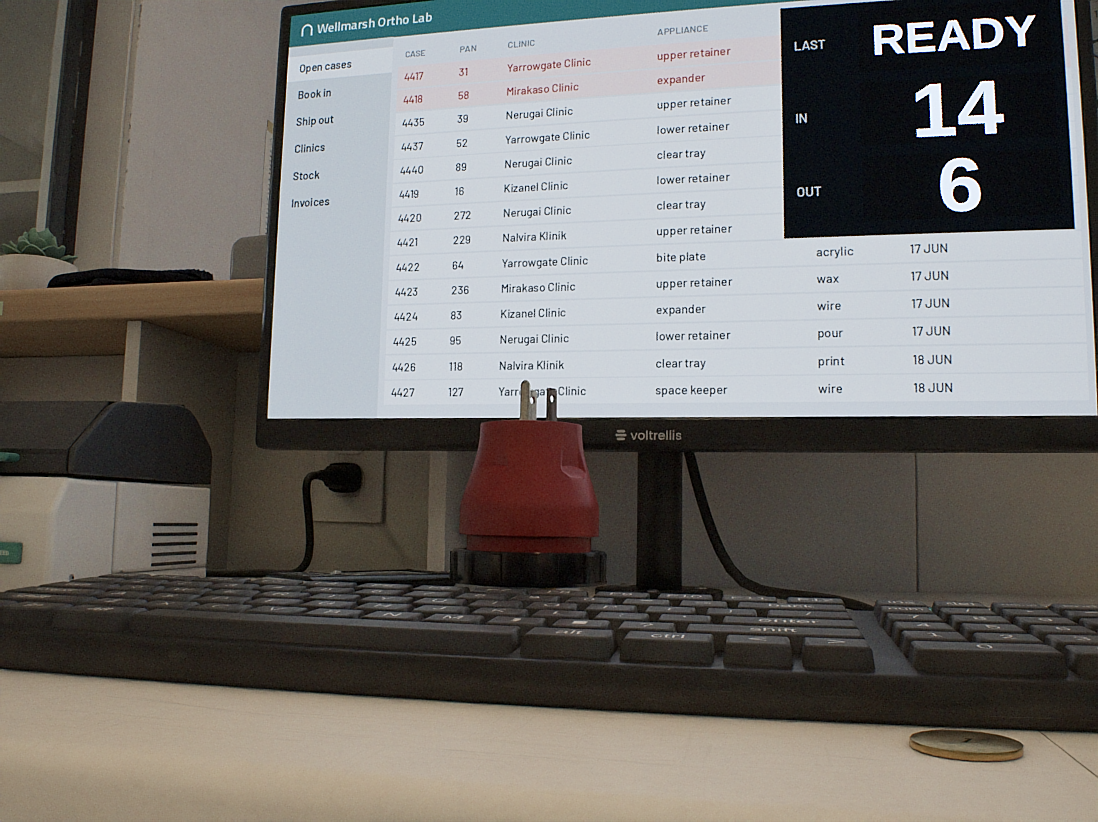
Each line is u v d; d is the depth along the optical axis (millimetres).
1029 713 256
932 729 259
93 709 262
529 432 450
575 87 633
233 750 223
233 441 947
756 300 592
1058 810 184
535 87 639
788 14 608
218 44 1592
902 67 588
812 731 256
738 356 591
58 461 556
